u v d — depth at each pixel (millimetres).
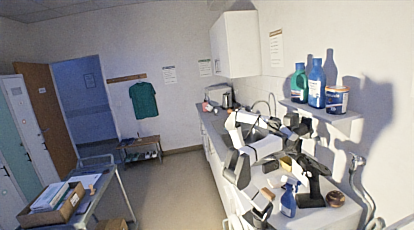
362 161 791
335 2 791
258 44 1701
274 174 1147
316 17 944
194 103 3248
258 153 641
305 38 1077
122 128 3096
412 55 519
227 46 1659
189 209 2013
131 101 3013
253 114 999
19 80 1688
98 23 2586
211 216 1883
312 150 1201
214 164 2091
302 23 1072
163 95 3101
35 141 1823
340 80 875
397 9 531
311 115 865
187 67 3062
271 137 703
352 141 855
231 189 1132
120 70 2848
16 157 1530
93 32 2605
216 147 1489
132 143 2935
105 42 2686
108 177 1337
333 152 1003
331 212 786
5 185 1368
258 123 978
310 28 1013
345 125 837
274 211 856
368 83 718
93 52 2673
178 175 2706
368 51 687
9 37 2020
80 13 2482
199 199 2161
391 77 610
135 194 2341
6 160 1420
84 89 3859
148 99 3008
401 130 600
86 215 941
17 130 1595
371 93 712
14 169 1484
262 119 946
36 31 2389
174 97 3149
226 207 1679
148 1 2645
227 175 626
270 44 1517
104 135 4222
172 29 2853
